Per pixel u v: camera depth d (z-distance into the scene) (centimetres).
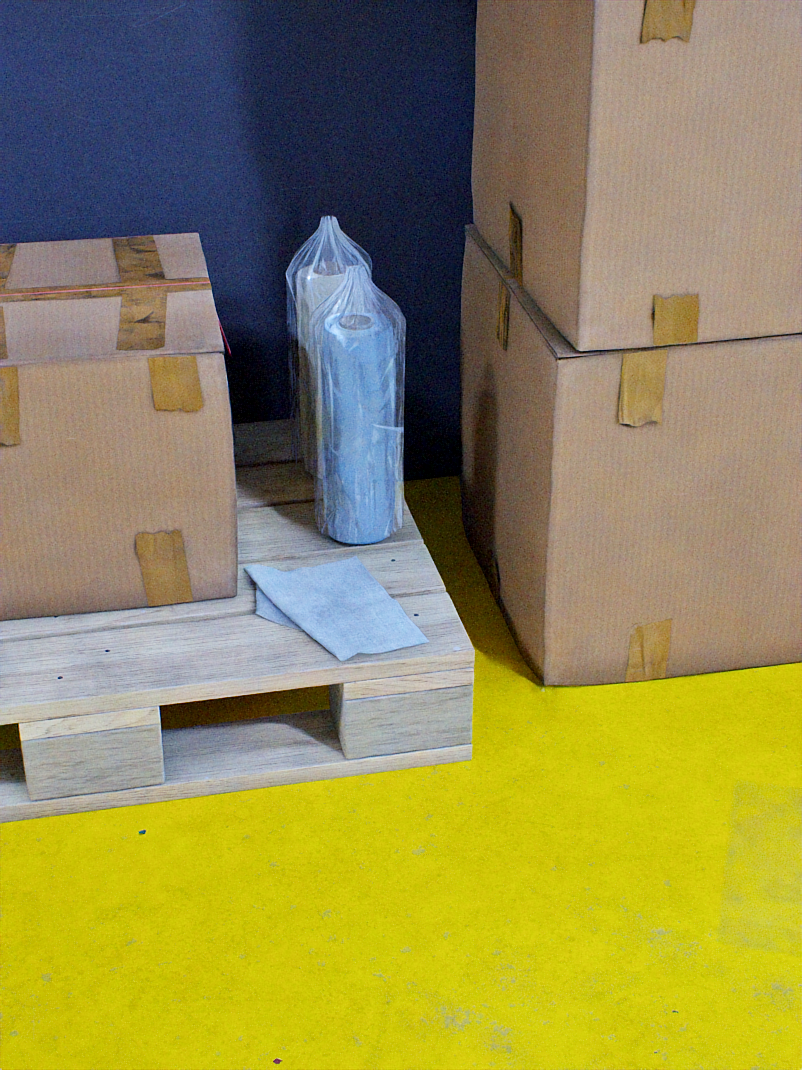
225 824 170.9
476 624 204.3
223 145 208.8
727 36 156.7
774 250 168.8
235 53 203.6
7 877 163.8
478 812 172.5
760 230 167.4
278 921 158.3
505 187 186.5
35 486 170.3
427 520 227.5
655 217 164.3
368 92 209.5
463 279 208.1
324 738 180.1
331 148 211.9
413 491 234.9
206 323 172.4
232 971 152.5
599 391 173.6
